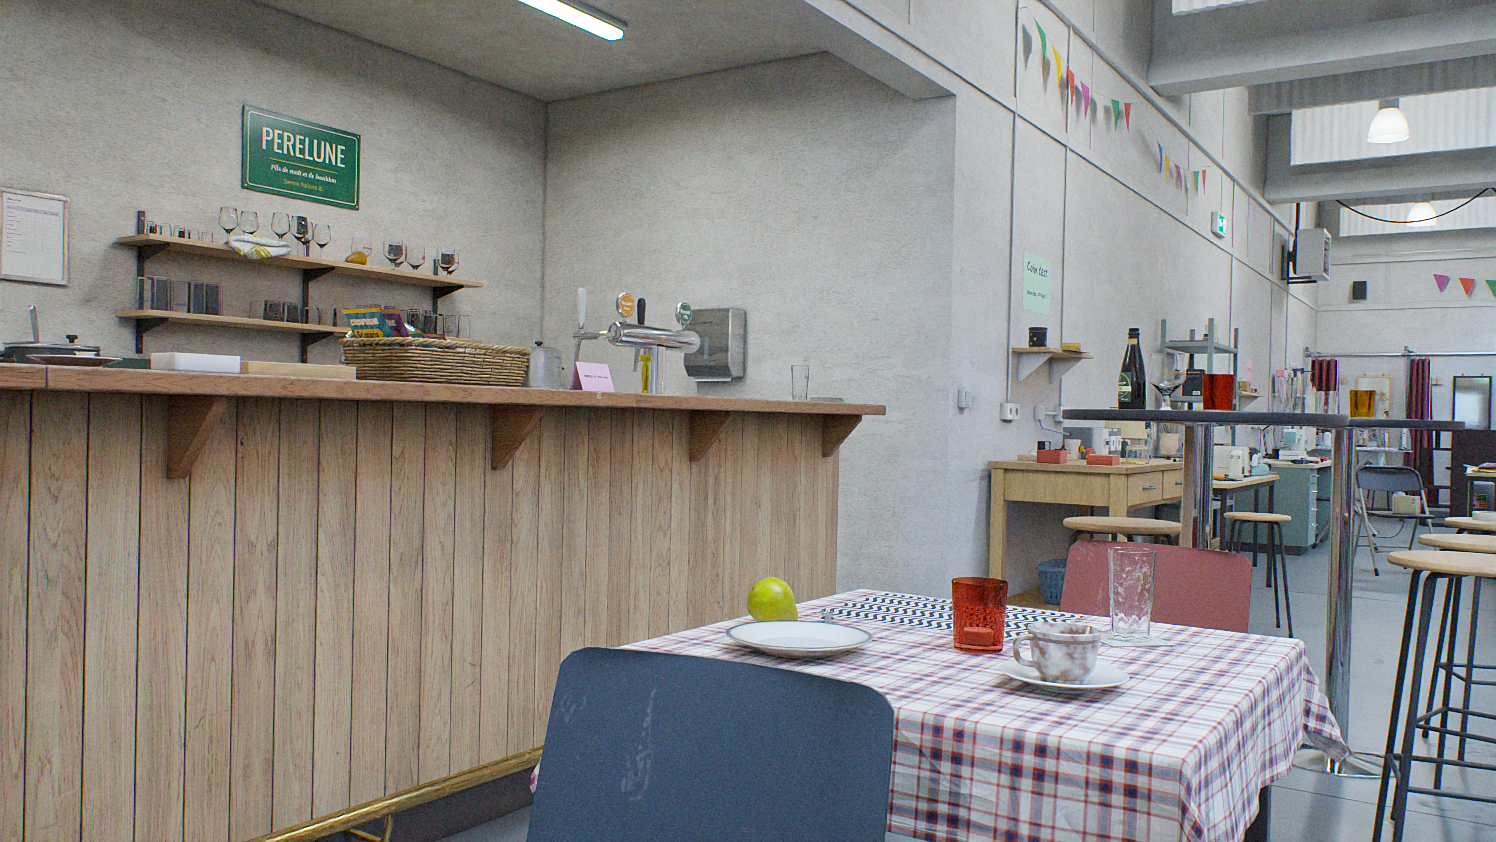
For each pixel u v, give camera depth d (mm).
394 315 2521
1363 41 6964
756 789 1084
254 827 2335
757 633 1511
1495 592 7491
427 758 2709
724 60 5610
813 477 4194
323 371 2355
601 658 1185
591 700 1178
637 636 3359
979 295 5340
